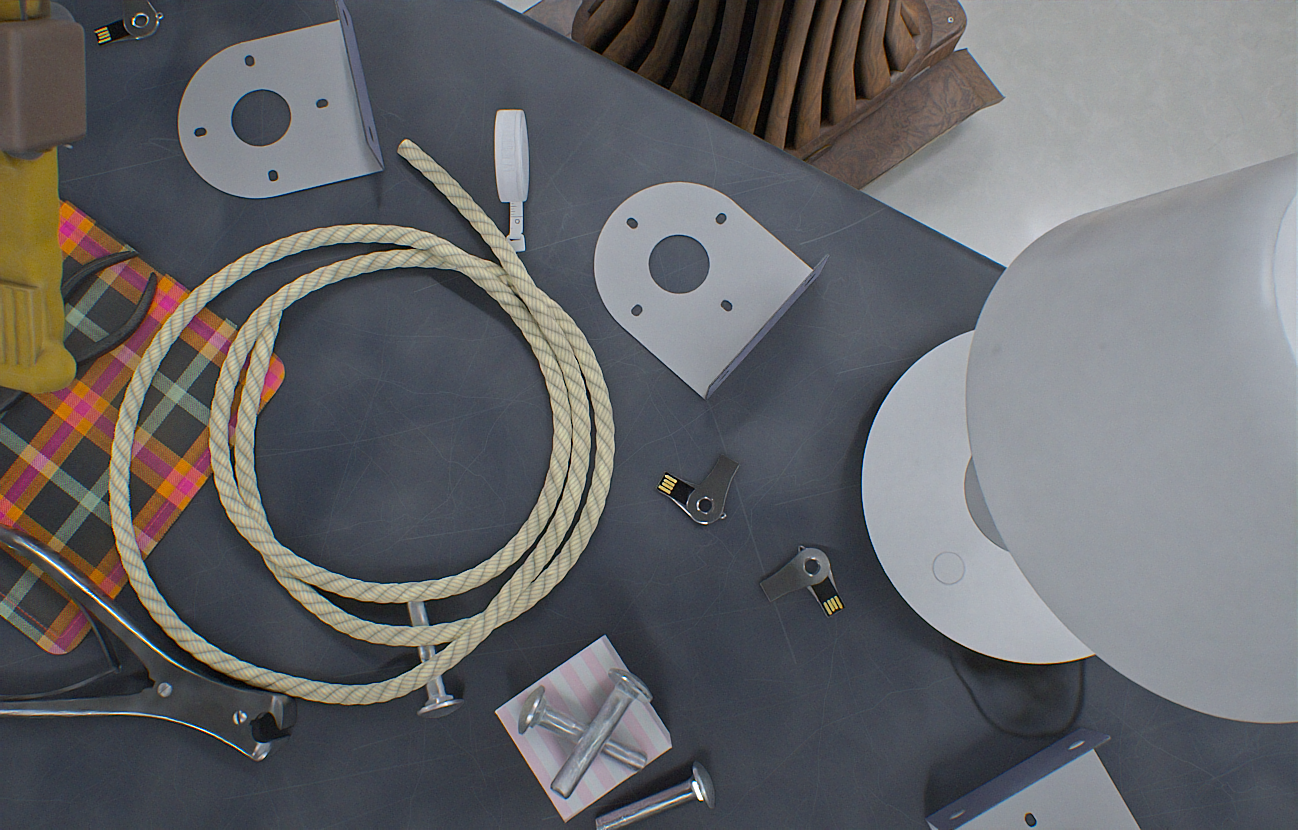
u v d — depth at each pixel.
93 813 0.680
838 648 0.694
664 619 0.697
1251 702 0.409
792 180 0.740
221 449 0.702
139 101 0.750
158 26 0.756
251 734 0.668
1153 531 0.381
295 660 0.694
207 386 0.718
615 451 0.713
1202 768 0.682
